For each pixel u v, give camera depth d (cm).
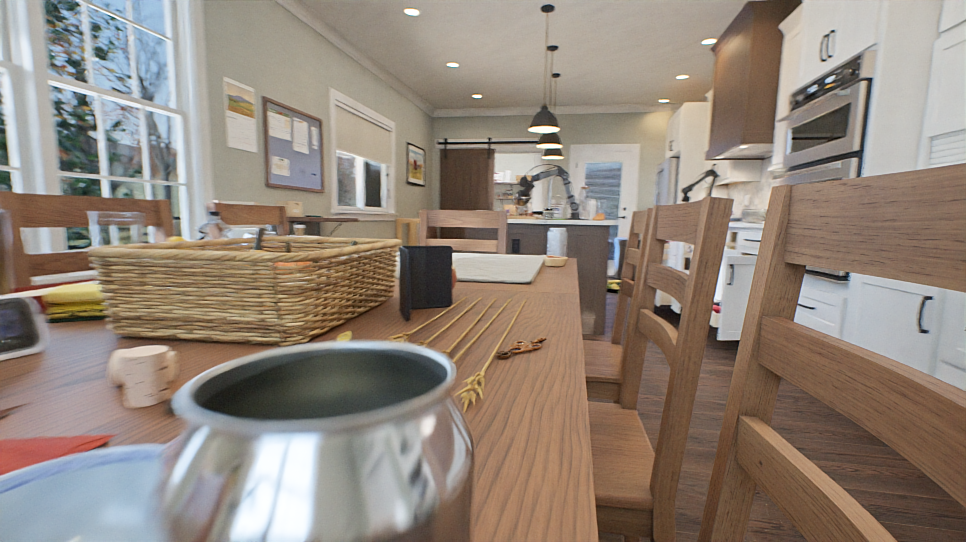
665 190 611.5
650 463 85.7
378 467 7.9
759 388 47.9
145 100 265.6
